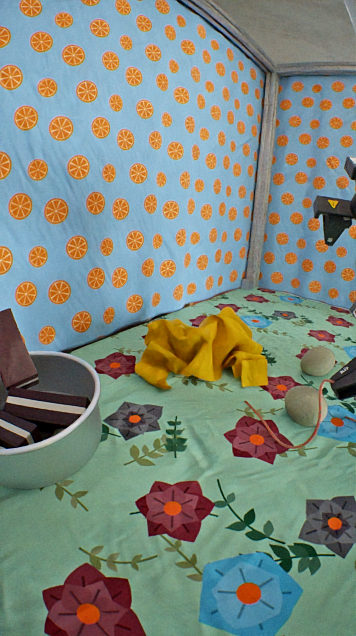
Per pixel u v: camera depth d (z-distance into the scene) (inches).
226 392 18.70
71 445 10.57
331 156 33.67
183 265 31.15
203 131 27.28
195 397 17.88
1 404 13.97
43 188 15.83
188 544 8.73
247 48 25.81
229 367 21.76
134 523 9.28
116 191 21.29
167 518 9.76
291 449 14.12
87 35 12.36
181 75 21.35
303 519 10.02
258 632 5.43
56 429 11.81
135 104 19.16
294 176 37.54
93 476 11.12
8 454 8.18
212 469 12.57
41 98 12.69
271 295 41.65
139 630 5.16
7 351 12.86
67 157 16.29
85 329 22.40
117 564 7.43
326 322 33.08
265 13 36.41
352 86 28.18
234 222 37.92
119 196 21.78
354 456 13.55
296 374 21.51
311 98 32.15
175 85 21.53
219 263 37.73
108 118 17.56
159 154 23.46
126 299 26.12
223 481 11.93
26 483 9.26
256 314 33.40
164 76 19.84
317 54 50.22
